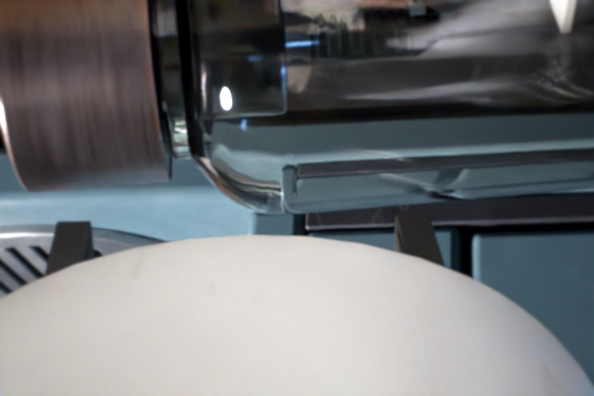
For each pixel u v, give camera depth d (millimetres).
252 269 105
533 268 317
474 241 324
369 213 334
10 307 109
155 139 204
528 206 325
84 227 141
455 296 108
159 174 214
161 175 215
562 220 322
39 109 199
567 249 317
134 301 102
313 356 94
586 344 305
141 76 198
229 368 92
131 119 201
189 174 345
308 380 91
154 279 105
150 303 101
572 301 310
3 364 100
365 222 333
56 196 351
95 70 197
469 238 336
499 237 323
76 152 205
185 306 100
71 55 196
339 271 106
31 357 99
